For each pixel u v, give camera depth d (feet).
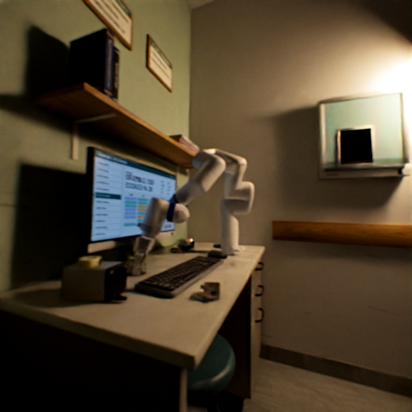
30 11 2.143
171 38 4.797
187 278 2.178
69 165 2.525
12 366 1.714
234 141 5.148
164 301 1.767
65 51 2.482
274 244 4.687
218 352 2.329
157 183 3.231
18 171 2.044
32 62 2.159
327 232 4.262
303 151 4.563
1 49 1.924
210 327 1.380
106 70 2.241
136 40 3.667
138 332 1.312
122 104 3.346
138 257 2.354
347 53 4.347
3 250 1.936
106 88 2.241
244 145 5.051
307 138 4.547
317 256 4.364
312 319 4.340
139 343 1.239
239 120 5.129
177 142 3.535
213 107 5.401
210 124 5.408
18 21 2.046
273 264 4.673
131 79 3.544
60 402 1.495
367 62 4.209
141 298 1.822
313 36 4.605
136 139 3.226
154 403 1.219
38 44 2.211
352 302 4.103
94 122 2.623
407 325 3.783
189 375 1.999
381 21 4.156
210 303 1.741
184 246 4.097
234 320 3.503
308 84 4.594
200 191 2.779
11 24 1.994
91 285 1.766
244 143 5.054
